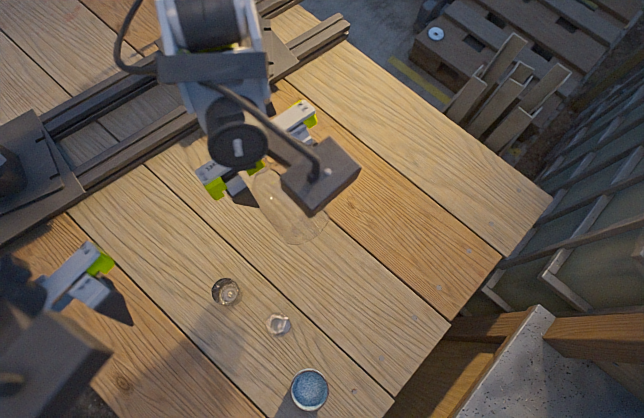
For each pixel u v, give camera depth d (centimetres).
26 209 70.2
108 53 85.0
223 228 75.0
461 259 74.5
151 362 68.1
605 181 88.6
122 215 75.2
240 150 38.5
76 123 78.4
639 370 57.1
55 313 27.4
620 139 102.0
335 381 68.0
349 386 67.8
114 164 73.7
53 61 84.1
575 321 61.2
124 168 76.0
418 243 75.2
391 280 73.1
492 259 74.7
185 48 37.1
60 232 73.9
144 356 68.3
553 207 103.5
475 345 86.6
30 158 72.0
